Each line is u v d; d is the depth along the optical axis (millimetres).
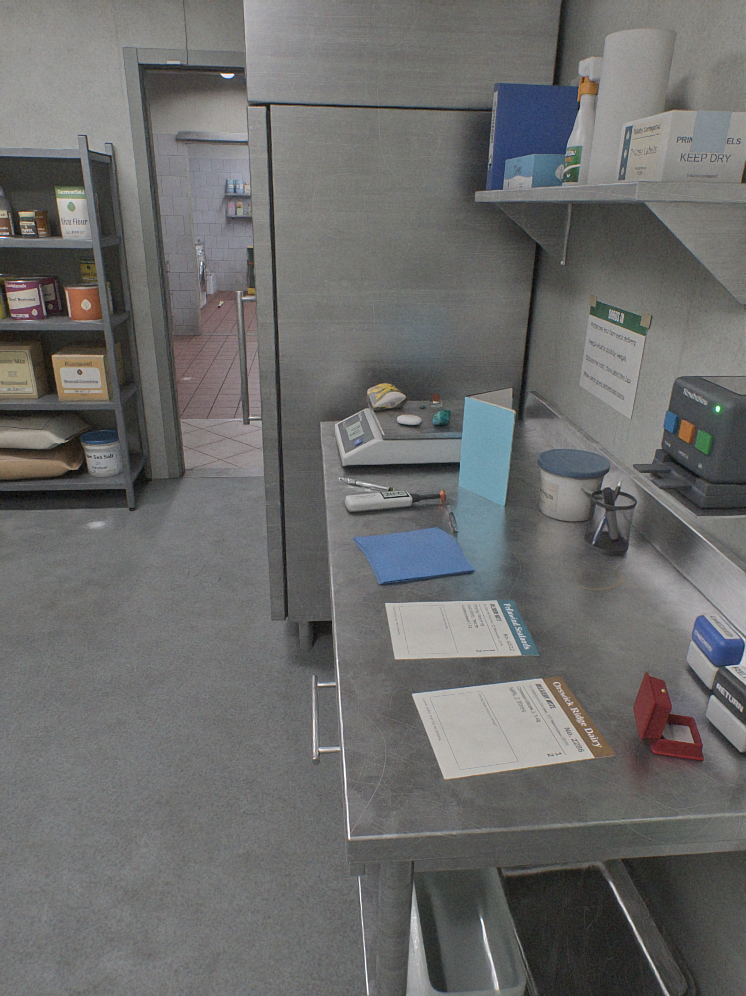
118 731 2086
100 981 1419
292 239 1884
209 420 5050
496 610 1087
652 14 1336
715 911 1179
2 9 3045
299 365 2025
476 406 1466
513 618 1067
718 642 885
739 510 928
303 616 2373
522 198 1393
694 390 946
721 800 747
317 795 1874
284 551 2280
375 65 1737
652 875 1400
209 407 5369
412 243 1916
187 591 2839
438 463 1704
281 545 2259
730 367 1109
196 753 2009
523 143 1657
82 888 1609
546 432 1887
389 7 1691
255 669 2374
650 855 869
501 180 1683
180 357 7054
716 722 840
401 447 1637
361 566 1213
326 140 1795
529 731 838
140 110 3233
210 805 1837
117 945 1488
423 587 1151
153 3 3084
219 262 12175
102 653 2442
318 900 1592
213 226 11933
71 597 2780
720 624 912
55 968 1441
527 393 2146
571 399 1786
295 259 1906
